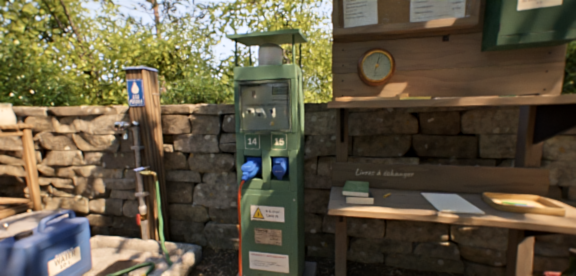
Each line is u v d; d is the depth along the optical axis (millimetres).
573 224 845
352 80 1193
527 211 920
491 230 1306
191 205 1652
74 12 5206
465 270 1360
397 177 1203
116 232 1820
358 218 1445
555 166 1214
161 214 1600
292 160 1097
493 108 1240
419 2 1092
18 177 1928
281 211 1135
